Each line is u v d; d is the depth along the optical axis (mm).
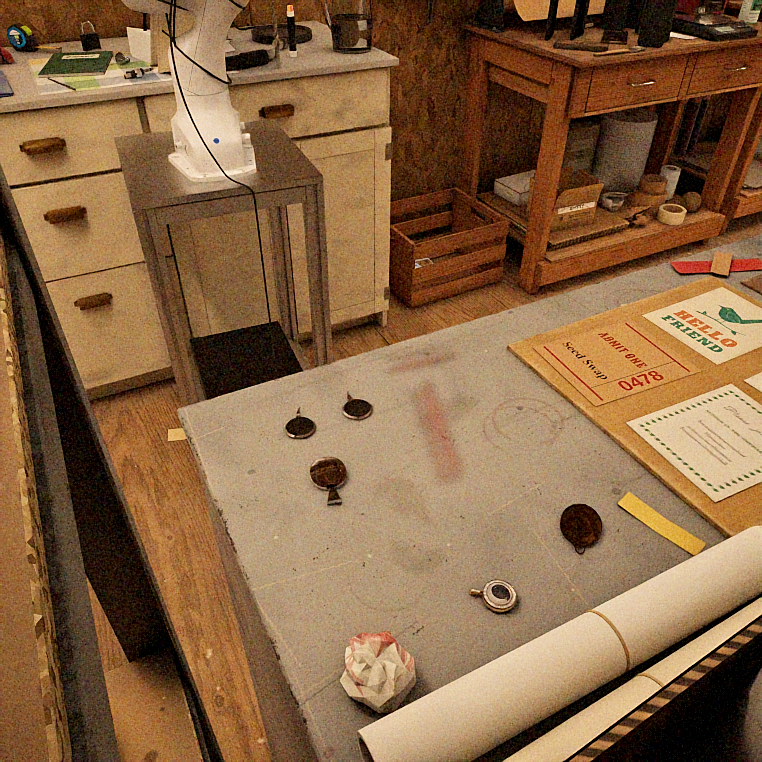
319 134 1804
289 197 1347
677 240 2693
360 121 1822
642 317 753
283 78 1643
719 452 579
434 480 559
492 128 2750
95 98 1473
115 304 1793
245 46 1847
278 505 536
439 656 436
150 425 1920
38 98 1432
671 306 771
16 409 150
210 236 1808
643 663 433
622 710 368
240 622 777
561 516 525
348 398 640
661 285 822
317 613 460
